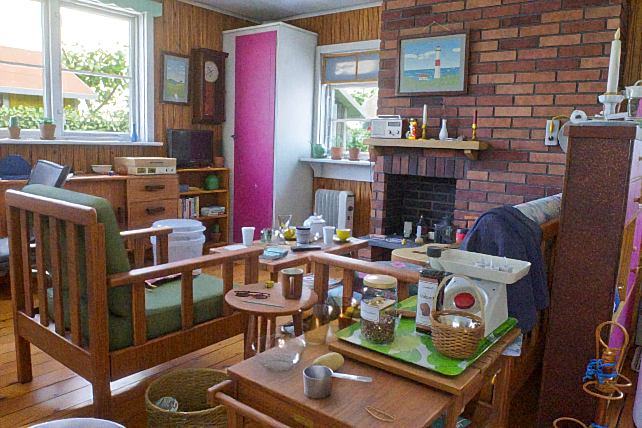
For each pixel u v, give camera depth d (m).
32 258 2.086
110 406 1.579
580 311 1.506
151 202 3.563
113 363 1.582
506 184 3.134
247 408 0.977
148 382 2.030
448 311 1.189
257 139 4.228
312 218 2.928
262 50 4.096
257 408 1.044
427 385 1.036
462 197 3.318
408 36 3.401
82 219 1.484
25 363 1.957
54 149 3.354
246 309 1.596
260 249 2.040
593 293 1.479
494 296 1.283
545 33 2.898
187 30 4.094
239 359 2.282
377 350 1.122
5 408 1.780
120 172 3.559
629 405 1.962
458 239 2.834
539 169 2.995
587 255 1.480
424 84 3.395
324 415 0.917
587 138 1.450
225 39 4.372
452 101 3.296
